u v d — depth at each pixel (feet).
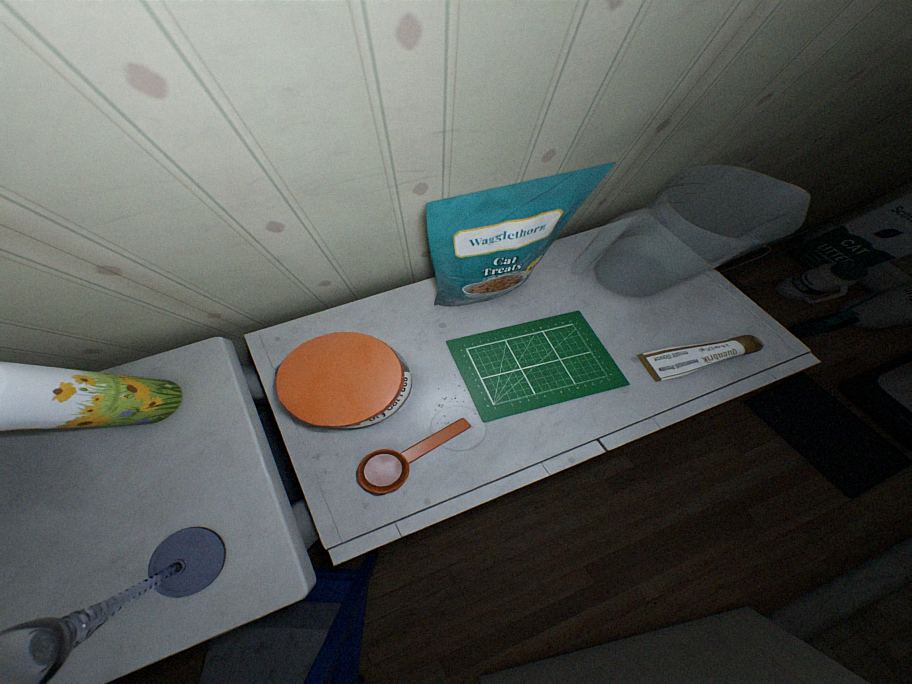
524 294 1.264
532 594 2.820
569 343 1.161
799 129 1.273
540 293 1.266
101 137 0.477
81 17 0.361
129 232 0.650
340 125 0.590
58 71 0.396
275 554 0.850
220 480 0.928
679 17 0.621
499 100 0.658
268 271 0.940
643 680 2.266
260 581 0.826
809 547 2.956
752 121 1.088
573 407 1.074
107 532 0.874
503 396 1.080
